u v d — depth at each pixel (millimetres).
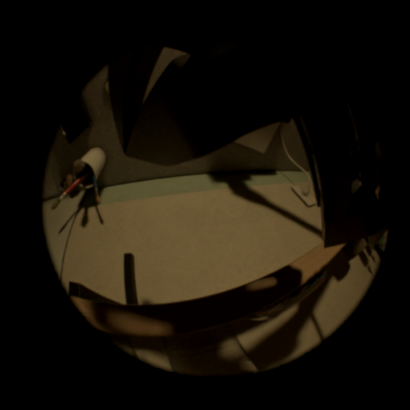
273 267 285
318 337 126
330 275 256
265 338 157
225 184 507
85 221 289
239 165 564
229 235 345
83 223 281
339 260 291
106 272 211
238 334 168
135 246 280
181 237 323
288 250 323
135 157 58
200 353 131
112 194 394
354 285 209
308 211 453
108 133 302
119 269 227
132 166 413
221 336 164
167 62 225
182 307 56
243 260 296
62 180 289
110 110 257
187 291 229
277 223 393
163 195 424
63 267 157
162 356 110
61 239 201
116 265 232
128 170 416
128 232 304
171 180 488
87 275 183
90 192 383
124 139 57
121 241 280
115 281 204
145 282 224
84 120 213
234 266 283
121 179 425
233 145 492
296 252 319
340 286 222
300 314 189
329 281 242
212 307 58
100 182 392
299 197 513
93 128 263
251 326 181
